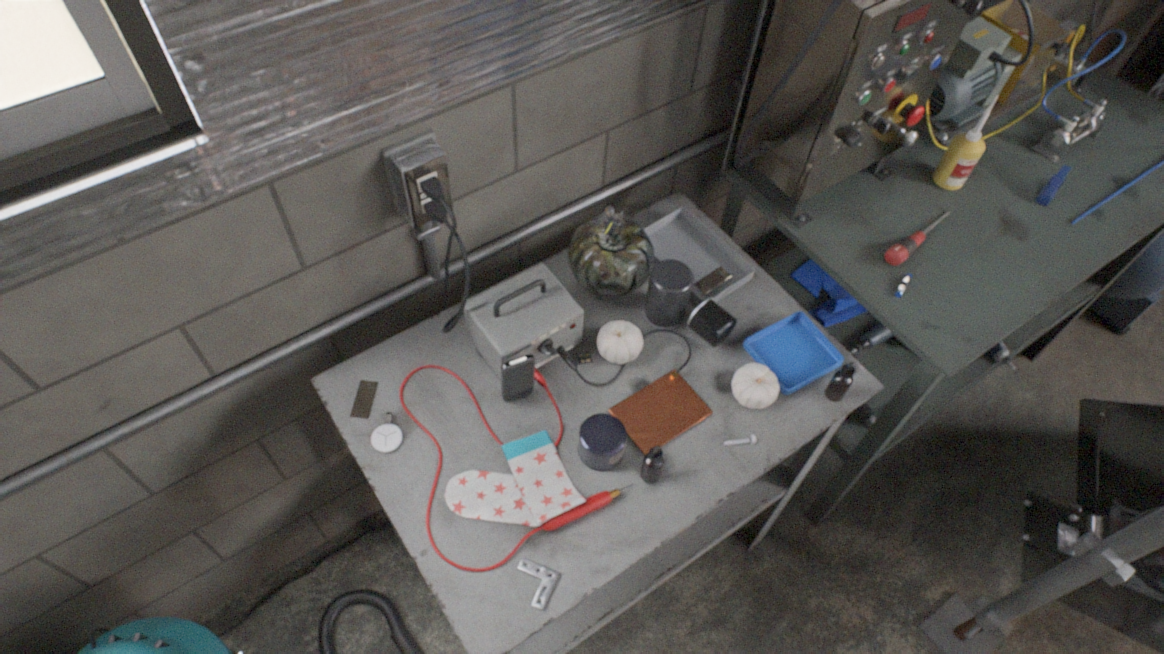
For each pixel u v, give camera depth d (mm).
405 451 1248
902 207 1592
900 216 1577
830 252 1516
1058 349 2410
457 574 1138
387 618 1861
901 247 1481
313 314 1350
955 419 2256
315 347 1417
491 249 1485
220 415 1395
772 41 1357
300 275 1264
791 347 1381
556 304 1296
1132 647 1906
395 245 1349
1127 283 2201
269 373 1393
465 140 1267
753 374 1286
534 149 1384
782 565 1996
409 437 1262
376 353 1353
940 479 2146
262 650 1843
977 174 1655
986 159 1683
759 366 1296
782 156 1475
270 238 1171
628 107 1456
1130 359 2396
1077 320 2477
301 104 1037
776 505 1840
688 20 1379
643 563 1572
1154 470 1728
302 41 972
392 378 1325
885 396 1861
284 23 942
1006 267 1507
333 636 1851
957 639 1897
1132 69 3207
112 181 956
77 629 1612
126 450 1315
